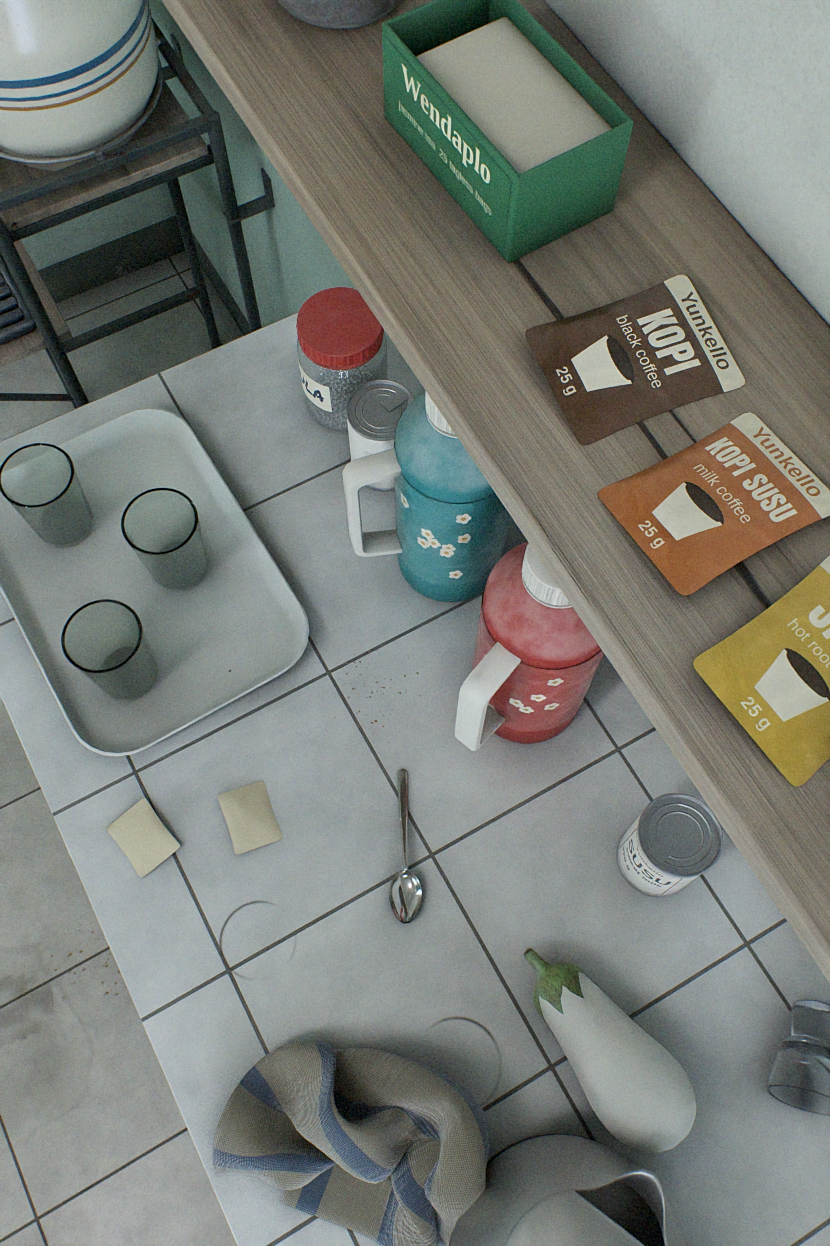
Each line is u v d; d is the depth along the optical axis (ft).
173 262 7.414
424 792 3.191
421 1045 2.913
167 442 3.658
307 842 3.129
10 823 5.852
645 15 2.002
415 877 3.061
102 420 3.706
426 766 3.223
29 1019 5.455
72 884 5.724
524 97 1.925
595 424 1.834
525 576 2.499
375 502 3.585
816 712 1.612
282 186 4.689
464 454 2.733
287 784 3.198
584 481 1.799
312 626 3.403
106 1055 5.390
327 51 2.200
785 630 1.649
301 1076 2.795
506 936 3.028
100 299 7.281
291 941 3.018
